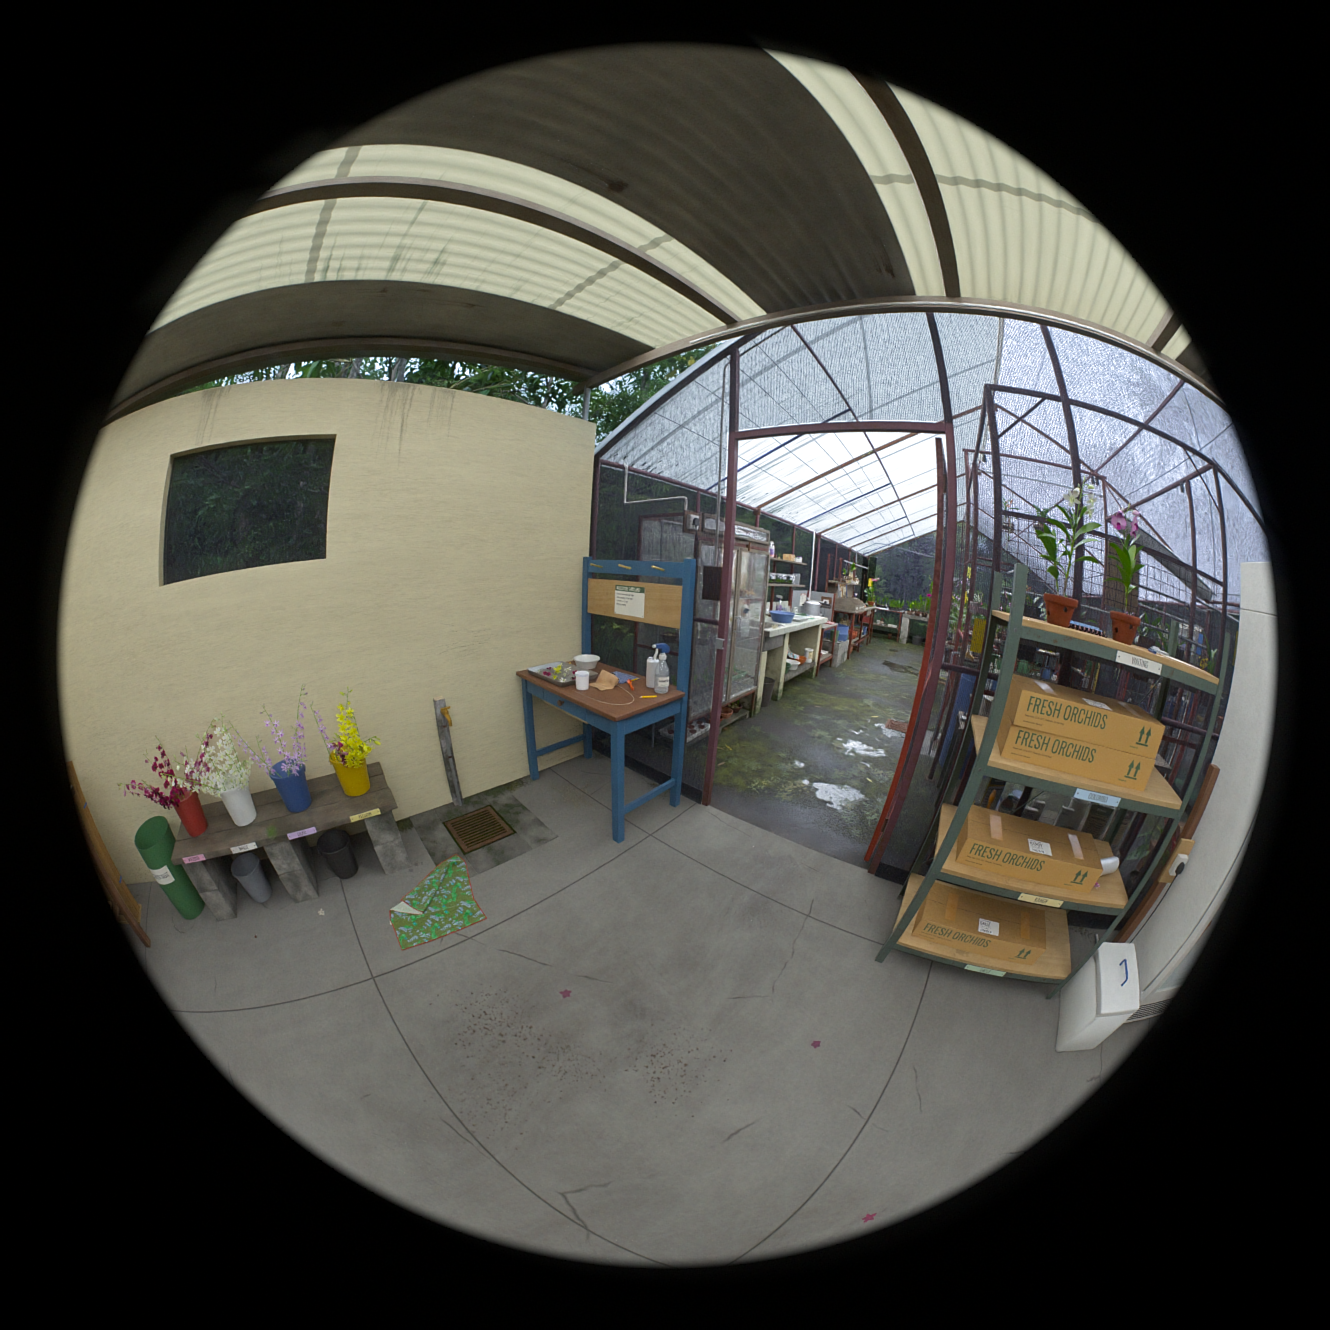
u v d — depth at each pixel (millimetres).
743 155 343
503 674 2118
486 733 2084
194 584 660
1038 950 583
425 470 1501
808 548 5742
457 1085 456
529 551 2096
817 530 5868
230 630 865
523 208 508
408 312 938
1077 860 570
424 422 1411
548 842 1754
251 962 416
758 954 1144
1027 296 477
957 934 843
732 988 993
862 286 948
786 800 2234
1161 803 312
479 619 1937
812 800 2223
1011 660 718
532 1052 669
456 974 897
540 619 2253
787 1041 744
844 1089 502
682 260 961
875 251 678
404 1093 334
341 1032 430
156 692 492
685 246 861
